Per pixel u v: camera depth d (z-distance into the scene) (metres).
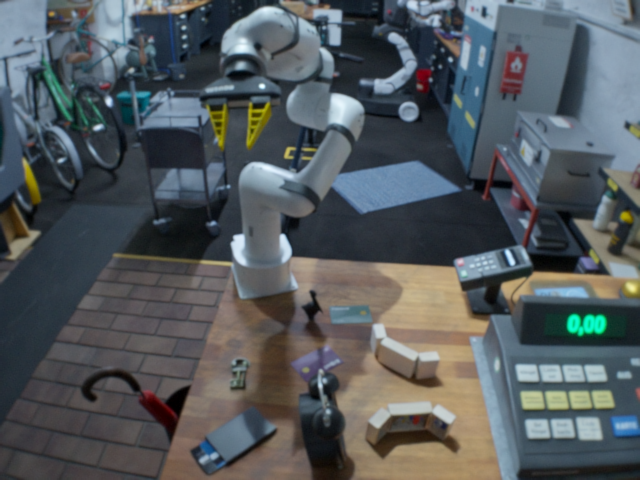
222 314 0.956
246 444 0.695
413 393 0.803
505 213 3.089
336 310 0.980
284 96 5.467
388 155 4.076
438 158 4.075
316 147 4.163
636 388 0.724
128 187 3.412
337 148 0.879
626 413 0.693
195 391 0.787
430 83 5.512
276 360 0.858
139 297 2.384
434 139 4.467
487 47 3.068
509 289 1.059
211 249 2.780
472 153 3.424
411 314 0.979
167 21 6.215
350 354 0.878
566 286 1.073
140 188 3.404
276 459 0.686
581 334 0.788
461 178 3.750
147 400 1.061
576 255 2.699
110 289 2.424
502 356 0.780
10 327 2.115
